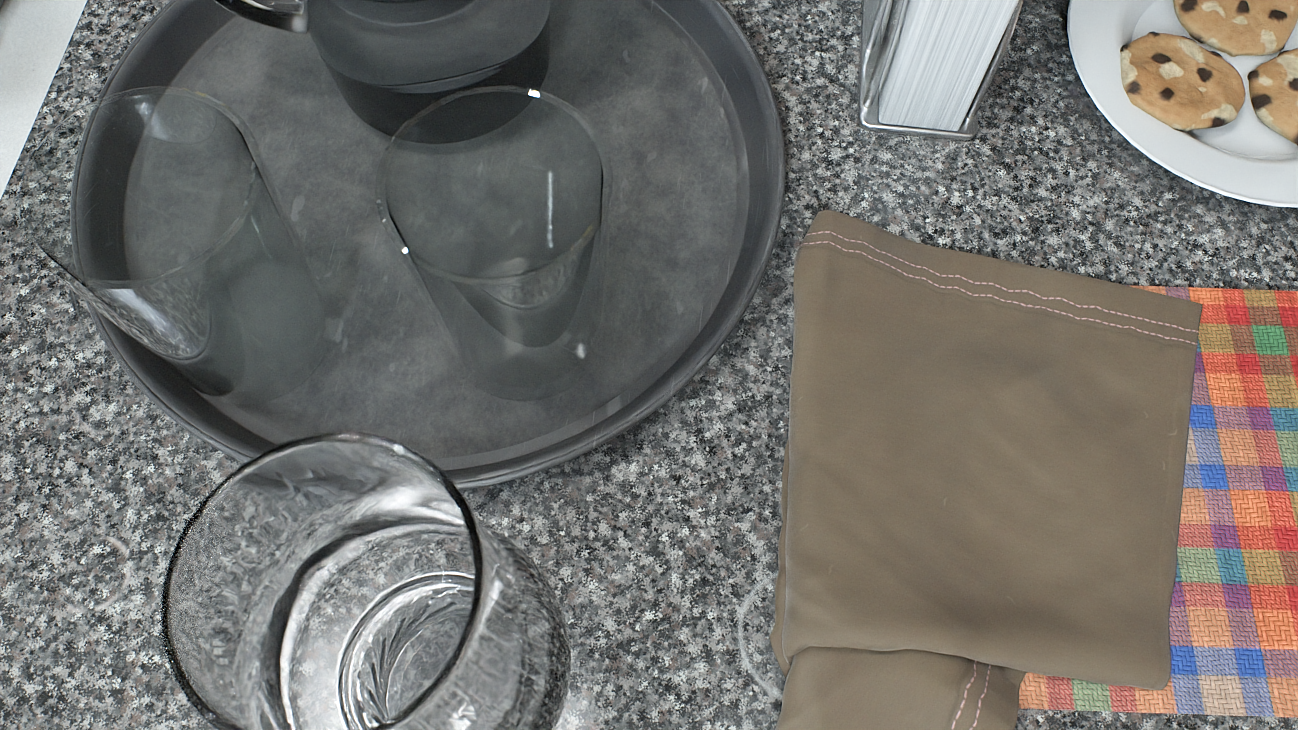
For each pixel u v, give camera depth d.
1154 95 0.468
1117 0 0.496
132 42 0.465
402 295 0.437
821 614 0.360
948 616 0.366
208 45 0.489
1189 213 0.466
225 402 0.416
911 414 0.403
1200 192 0.471
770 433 0.420
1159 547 0.398
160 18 0.472
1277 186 0.453
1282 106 0.474
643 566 0.397
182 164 0.461
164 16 0.473
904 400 0.406
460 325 0.432
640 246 0.449
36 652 0.380
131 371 0.401
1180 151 0.460
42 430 0.414
